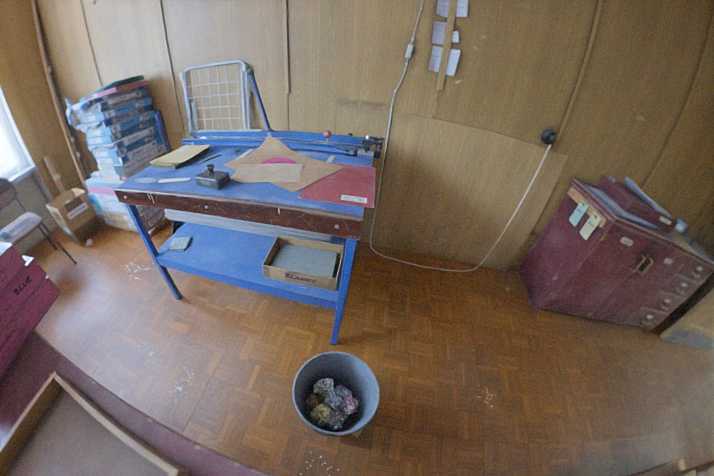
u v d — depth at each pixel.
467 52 0.830
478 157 1.133
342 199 0.693
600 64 0.563
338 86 1.141
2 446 0.165
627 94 0.563
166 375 1.016
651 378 0.699
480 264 1.473
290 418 0.901
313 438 0.840
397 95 1.085
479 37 0.762
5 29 0.810
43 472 0.178
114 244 1.756
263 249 1.138
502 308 1.256
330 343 1.147
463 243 1.478
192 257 1.103
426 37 0.850
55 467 0.188
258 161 0.930
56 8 0.964
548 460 0.625
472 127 1.056
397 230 1.581
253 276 1.013
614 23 0.401
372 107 1.161
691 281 0.555
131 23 1.062
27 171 1.458
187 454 0.240
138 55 1.220
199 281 1.462
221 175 0.751
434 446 0.778
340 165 0.888
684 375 0.593
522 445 0.705
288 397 0.967
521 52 0.725
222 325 1.234
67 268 1.547
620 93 0.583
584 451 0.594
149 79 1.335
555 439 0.680
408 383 0.990
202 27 1.050
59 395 0.264
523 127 0.946
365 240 1.716
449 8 0.720
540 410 0.796
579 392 0.804
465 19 0.732
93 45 1.190
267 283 0.984
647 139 0.615
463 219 1.381
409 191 1.392
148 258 1.623
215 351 1.123
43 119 1.479
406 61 0.952
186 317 1.265
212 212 0.758
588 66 0.603
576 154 0.892
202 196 0.729
